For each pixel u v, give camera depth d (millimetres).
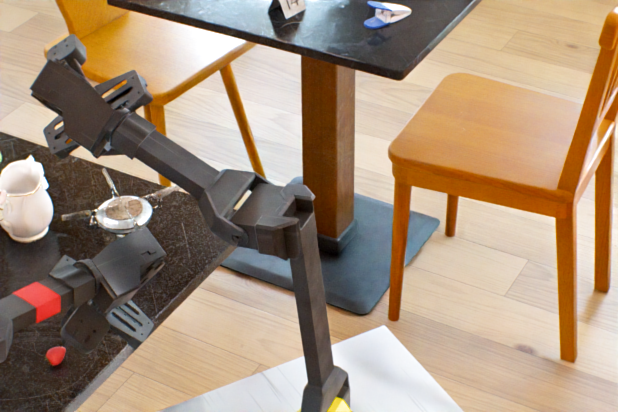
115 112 1546
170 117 3743
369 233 3243
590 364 2859
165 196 2098
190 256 1966
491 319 2991
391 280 2929
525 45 4074
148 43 3153
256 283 3112
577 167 2566
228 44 3142
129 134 1543
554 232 3263
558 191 2613
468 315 3004
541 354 2889
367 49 2494
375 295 3050
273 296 3071
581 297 3051
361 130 3670
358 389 1908
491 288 3084
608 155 2878
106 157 3575
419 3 2654
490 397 2780
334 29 2564
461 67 3961
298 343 2933
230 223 1507
